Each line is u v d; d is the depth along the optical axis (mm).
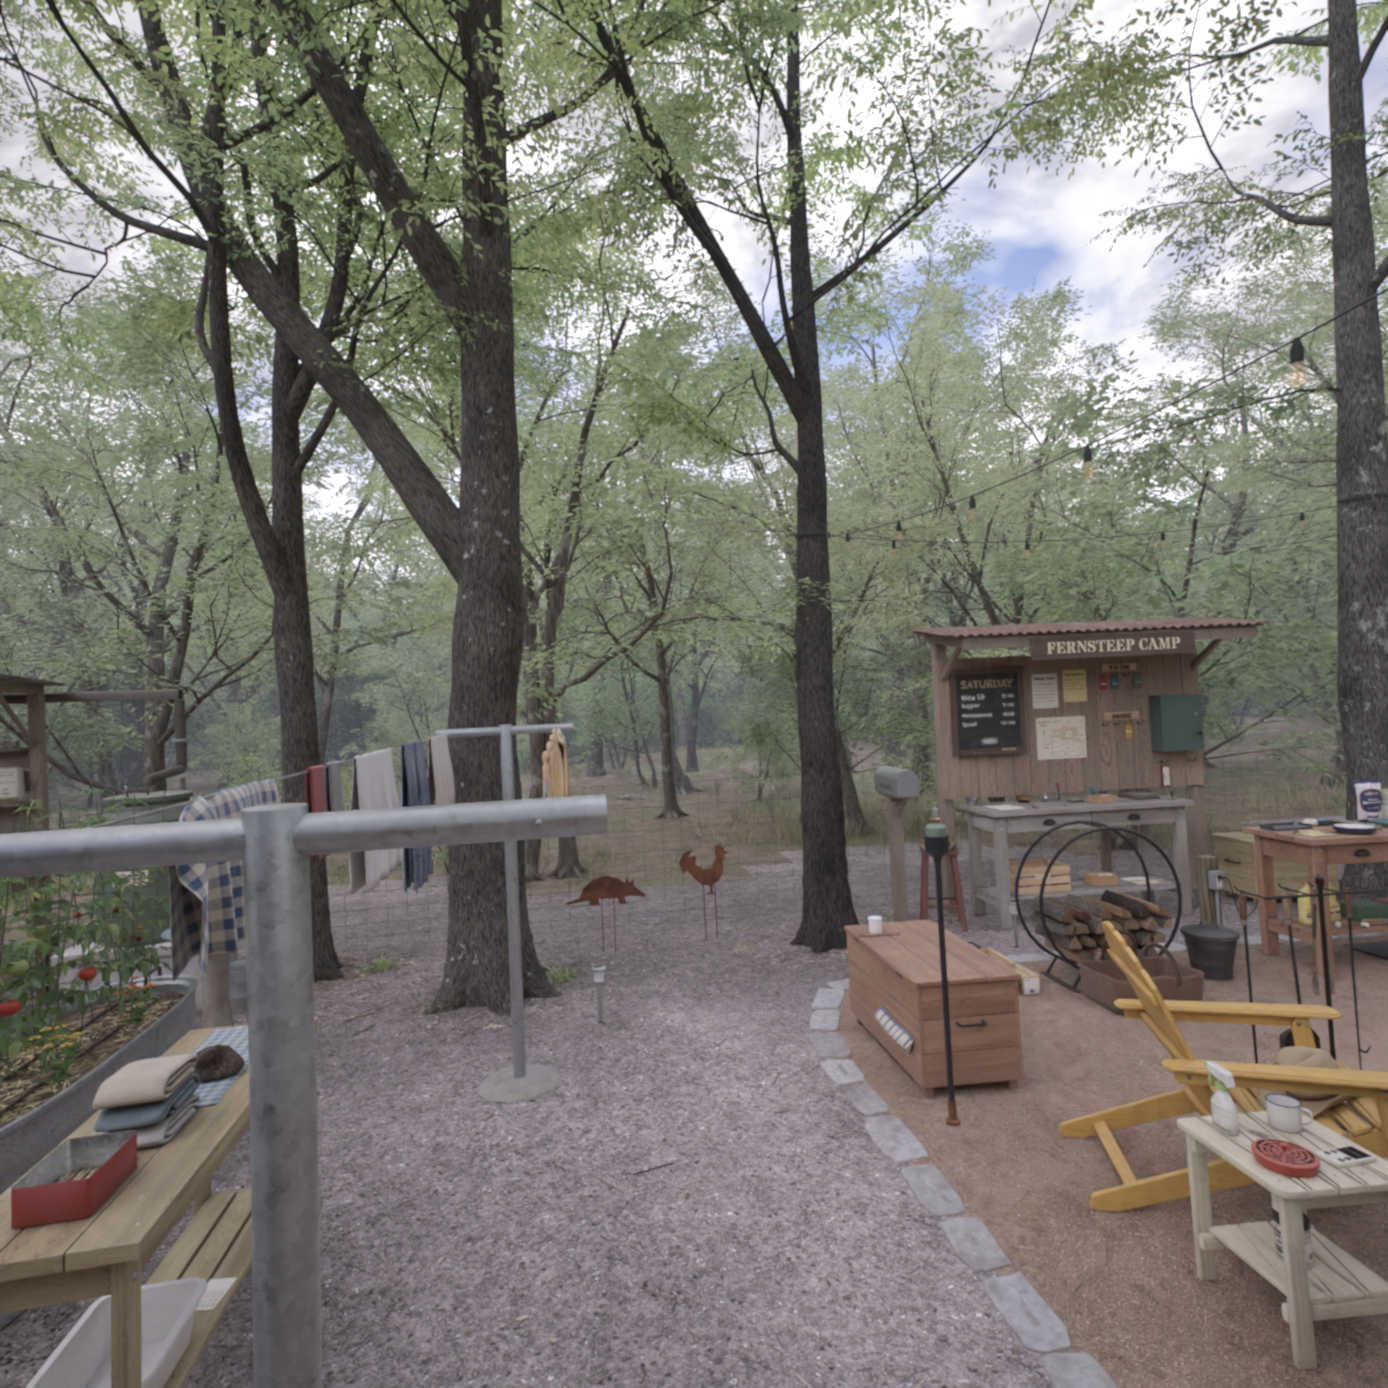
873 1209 3136
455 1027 5078
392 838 877
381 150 5328
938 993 3939
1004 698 7110
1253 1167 2502
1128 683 7267
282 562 6175
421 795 3184
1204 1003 3533
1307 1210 3076
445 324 7090
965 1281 2756
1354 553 6875
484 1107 4057
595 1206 3230
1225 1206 3103
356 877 2347
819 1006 5090
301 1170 860
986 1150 3495
